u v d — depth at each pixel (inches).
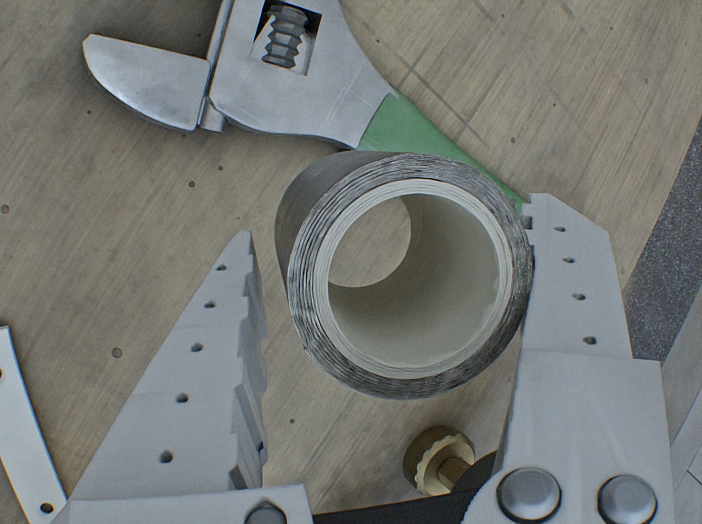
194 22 7.80
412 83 9.68
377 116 8.76
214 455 2.66
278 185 8.94
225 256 4.07
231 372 3.13
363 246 9.84
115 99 7.03
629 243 13.30
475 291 3.72
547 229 4.05
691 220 72.61
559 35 11.07
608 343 3.04
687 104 13.72
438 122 10.07
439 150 9.52
